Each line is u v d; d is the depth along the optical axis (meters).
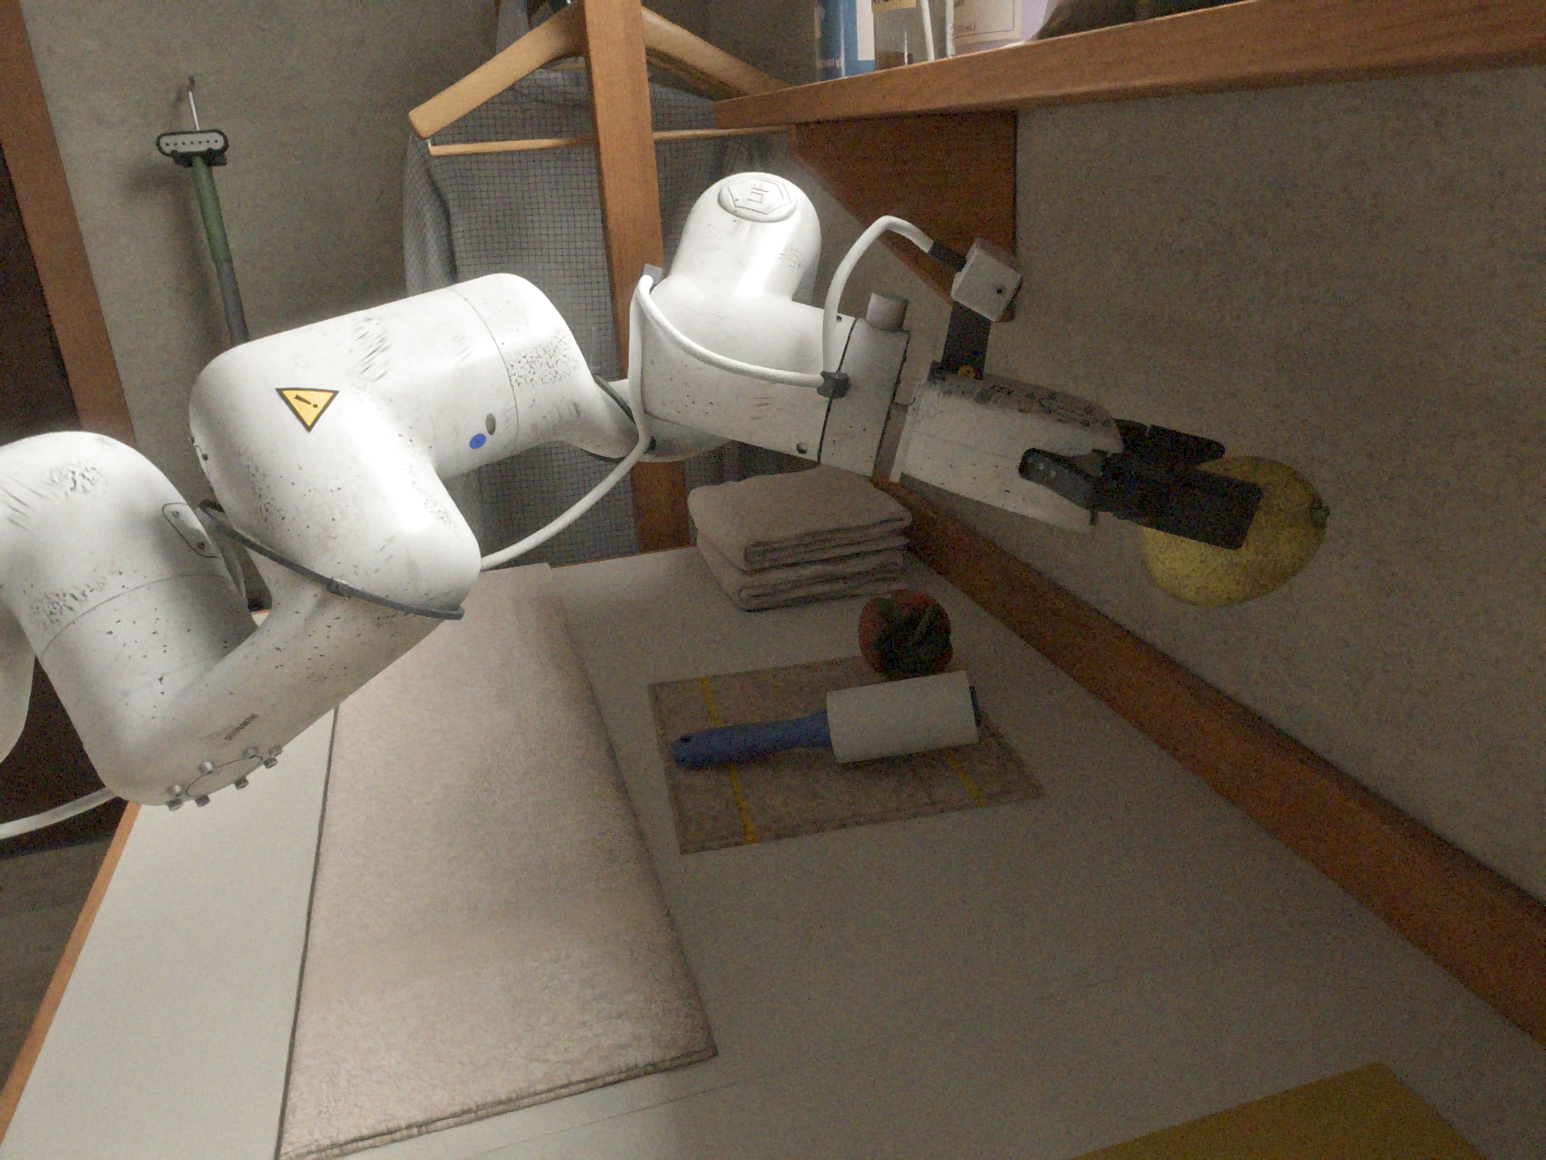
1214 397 0.744
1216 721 0.761
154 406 2.244
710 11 1.747
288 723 0.498
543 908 0.682
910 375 1.223
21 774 2.402
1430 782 0.621
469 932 0.665
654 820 0.784
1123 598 0.888
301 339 0.488
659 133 1.286
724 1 1.667
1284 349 0.675
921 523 1.201
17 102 2.007
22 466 0.493
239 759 0.501
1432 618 0.601
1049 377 0.943
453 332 0.511
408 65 2.175
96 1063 0.600
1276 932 0.640
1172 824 0.742
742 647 1.041
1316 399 0.657
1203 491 0.524
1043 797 0.781
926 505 1.204
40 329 2.145
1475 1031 0.564
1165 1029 0.577
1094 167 0.833
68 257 2.105
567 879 0.708
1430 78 0.551
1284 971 0.611
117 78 2.051
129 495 0.509
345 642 0.469
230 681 0.463
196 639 0.492
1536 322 0.518
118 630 0.482
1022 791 0.782
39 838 2.457
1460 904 0.586
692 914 0.686
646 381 0.566
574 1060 0.567
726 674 0.981
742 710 0.916
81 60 2.027
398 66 2.171
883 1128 0.530
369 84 2.167
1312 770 0.682
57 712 2.381
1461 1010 0.577
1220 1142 0.501
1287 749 0.706
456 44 2.186
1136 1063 0.558
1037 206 0.918
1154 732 0.835
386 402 0.489
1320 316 0.644
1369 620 0.645
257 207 2.181
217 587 0.516
